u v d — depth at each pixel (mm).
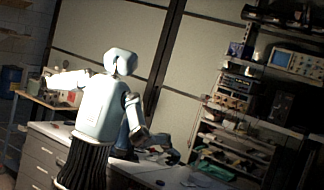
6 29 7142
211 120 3480
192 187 3145
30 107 7356
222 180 3399
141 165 3339
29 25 7691
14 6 7323
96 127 2861
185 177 3324
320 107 3175
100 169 2975
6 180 4412
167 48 3895
